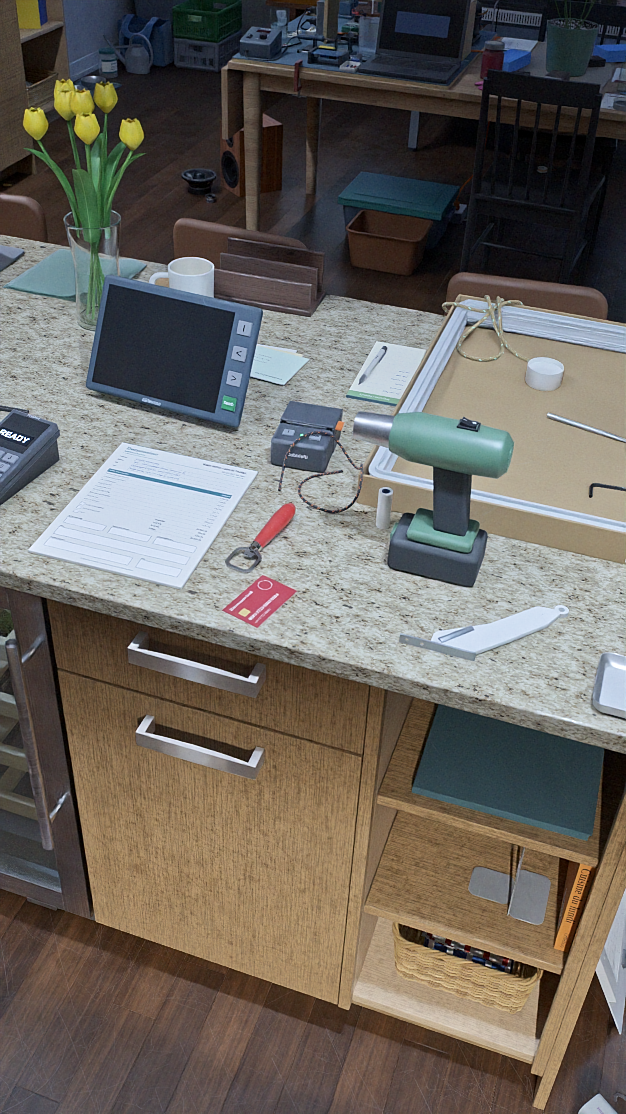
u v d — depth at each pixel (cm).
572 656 128.4
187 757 146.1
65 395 171.8
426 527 136.9
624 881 137.2
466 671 125.7
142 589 135.1
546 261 451.8
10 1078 176.9
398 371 181.2
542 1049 165.8
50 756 163.1
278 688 137.3
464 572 136.1
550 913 162.9
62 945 196.0
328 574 138.8
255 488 153.4
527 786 147.2
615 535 140.6
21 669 145.5
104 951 195.4
